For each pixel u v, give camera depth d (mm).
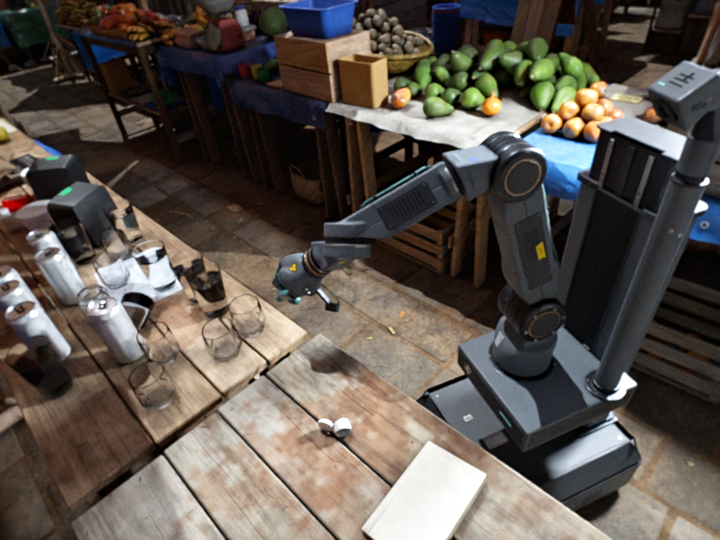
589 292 1097
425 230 2218
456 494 666
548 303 978
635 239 923
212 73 2799
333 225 760
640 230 904
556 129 1690
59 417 898
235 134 3138
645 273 832
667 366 1661
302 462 750
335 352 932
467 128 1830
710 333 1802
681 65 633
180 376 956
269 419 820
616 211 946
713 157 677
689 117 617
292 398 858
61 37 7289
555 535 632
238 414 833
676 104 606
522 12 3113
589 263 1067
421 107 2066
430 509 654
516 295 1026
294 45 2204
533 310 978
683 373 1632
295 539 657
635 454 1288
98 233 1380
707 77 592
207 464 761
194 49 2922
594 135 1593
